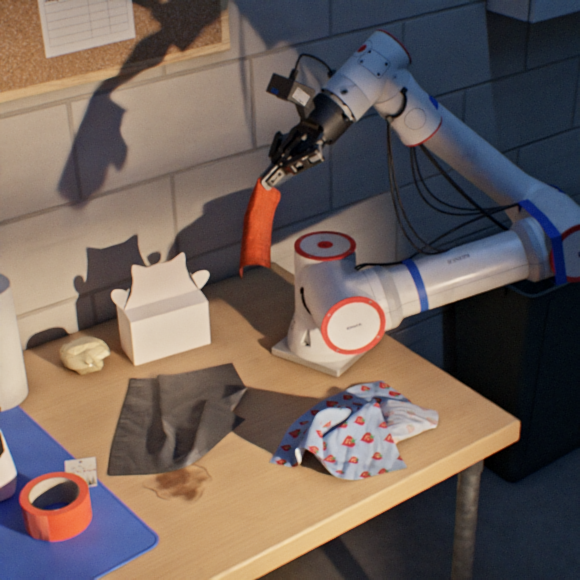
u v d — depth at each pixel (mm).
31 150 2046
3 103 1978
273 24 2262
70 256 2186
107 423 1984
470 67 2652
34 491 1755
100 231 2205
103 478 1850
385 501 1824
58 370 2135
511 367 2782
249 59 2260
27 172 2059
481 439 1927
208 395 2052
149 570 1661
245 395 2053
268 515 1764
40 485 1764
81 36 1993
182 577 1647
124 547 1702
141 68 2095
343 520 1776
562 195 2059
